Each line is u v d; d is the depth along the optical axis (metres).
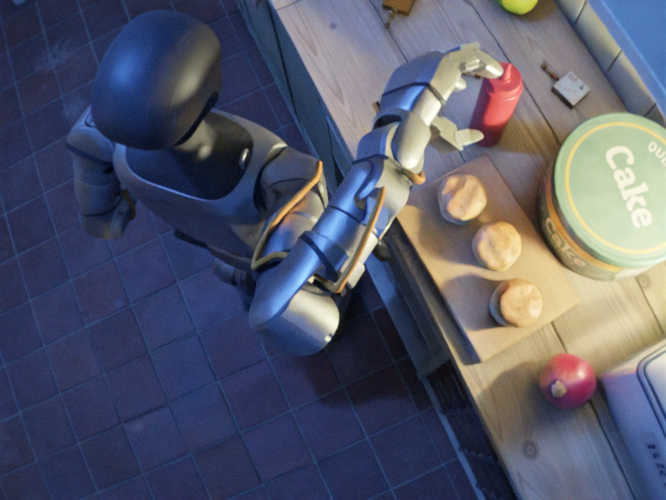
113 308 1.873
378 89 1.004
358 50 1.023
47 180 1.990
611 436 0.854
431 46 1.018
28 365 1.845
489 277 0.903
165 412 1.790
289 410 1.776
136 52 0.563
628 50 0.508
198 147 0.708
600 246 0.806
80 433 1.787
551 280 0.897
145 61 0.561
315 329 0.594
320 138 1.489
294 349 0.604
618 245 0.805
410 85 0.647
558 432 0.862
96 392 1.814
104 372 1.827
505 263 0.865
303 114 1.670
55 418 1.801
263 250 0.661
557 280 0.896
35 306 1.889
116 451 1.769
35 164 2.012
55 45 2.121
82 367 1.835
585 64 0.996
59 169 1.997
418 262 0.933
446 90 0.650
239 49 2.060
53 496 1.743
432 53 0.660
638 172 0.827
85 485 1.748
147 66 0.560
